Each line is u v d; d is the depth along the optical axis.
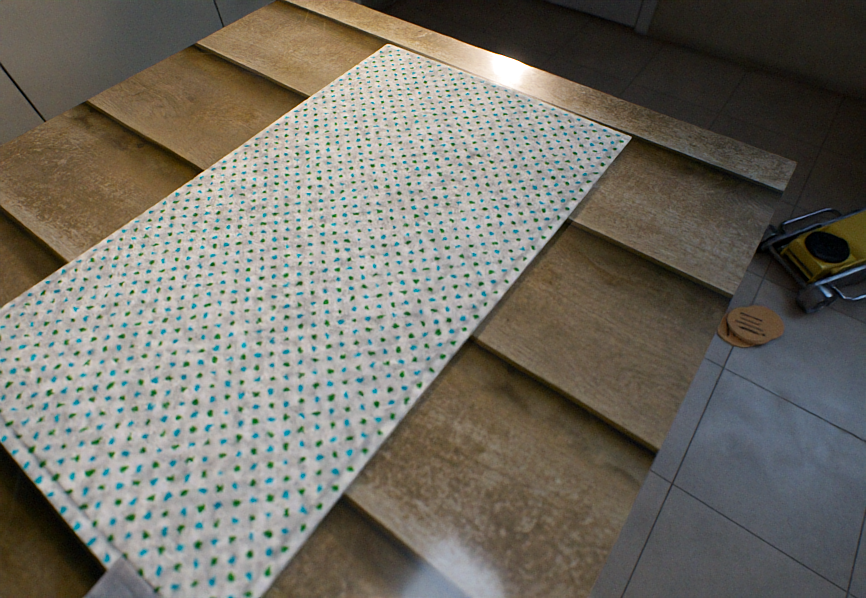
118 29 0.846
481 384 0.368
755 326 1.175
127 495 0.323
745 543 0.926
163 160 0.523
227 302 0.410
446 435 0.346
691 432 1.050
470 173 0.497
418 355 0.379
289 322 0.398
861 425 1.052
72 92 0.836
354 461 0.333
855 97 1.723
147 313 0.405
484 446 0.341
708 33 1.860
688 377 0.369
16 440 0.345
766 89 1.760
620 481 0.326
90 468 0.333
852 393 1.094
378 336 0.389
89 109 0.577
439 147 0.521
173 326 0.398
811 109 1.689
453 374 0.373
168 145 0.537
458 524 0.313
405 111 0.559
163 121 0.562
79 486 0.326
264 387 0.365
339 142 0.529
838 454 1.018
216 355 0.382
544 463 0.334
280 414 0.353
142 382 0.369
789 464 1.008
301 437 0.343
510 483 0.327
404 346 0.384
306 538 0.309
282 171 0.503
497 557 0.302
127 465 0.334
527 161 0.506
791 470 1.001
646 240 0.447
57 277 0.429
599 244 0.445
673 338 0.388
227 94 0.591
